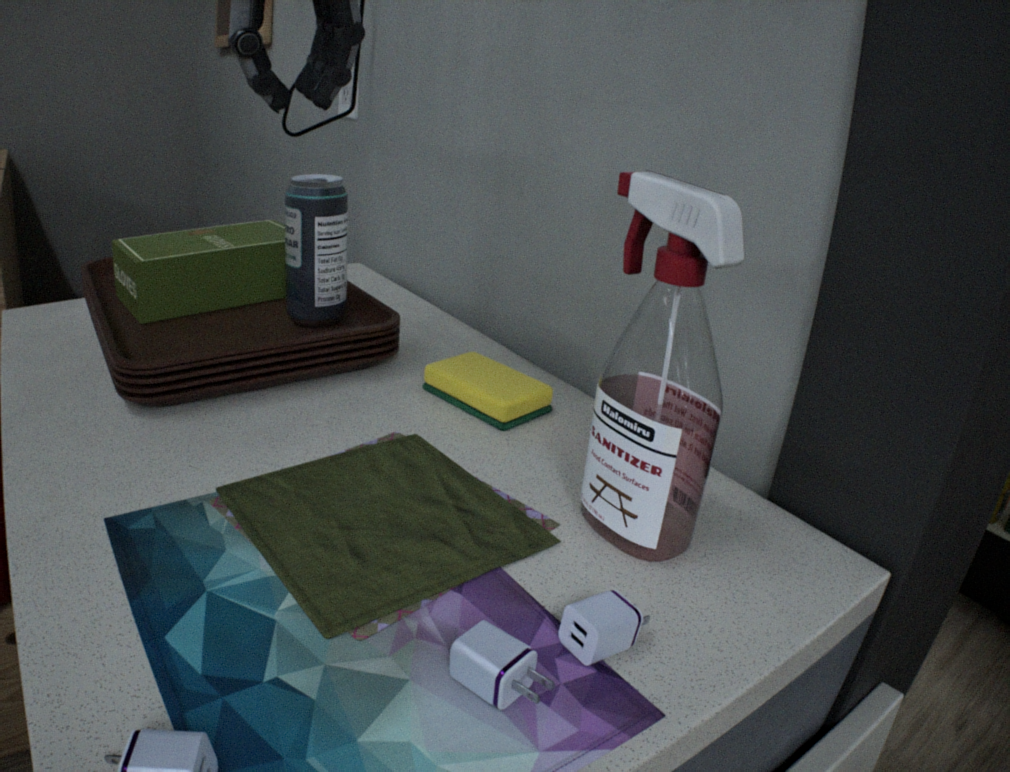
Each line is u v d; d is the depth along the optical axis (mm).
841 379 515
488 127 841
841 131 488
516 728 352
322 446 610
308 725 340
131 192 1965
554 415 701
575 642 403
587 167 718
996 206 395
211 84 1827
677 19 589
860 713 553
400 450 610
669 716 365
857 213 481
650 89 631
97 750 304
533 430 669
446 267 969
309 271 737
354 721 347
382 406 690
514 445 640
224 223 1870
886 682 618
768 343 577
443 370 710
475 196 887
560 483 587
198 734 292
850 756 519
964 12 384
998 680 1507
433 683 377
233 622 403
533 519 534
